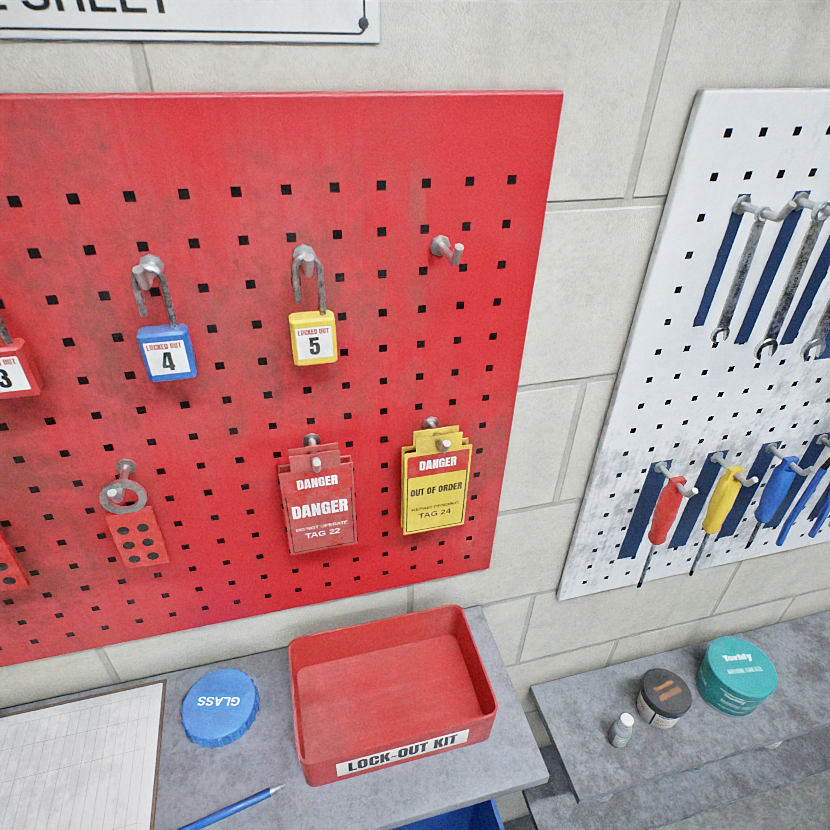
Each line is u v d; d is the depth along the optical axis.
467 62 0.445
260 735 0.729
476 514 0.746
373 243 0.498
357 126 0.440
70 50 0.380
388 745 0.663
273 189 0.451
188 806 0.665
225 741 0.714
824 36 0.505
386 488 0.675
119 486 0.532
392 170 0.466
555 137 0.484
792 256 0.627
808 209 0.596
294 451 0.580
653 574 0.952
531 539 0.828
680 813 1.201
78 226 0.431
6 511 0.561
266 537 0.672
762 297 0.650
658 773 0.984
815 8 0.489
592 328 0.630
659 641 1.134
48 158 0.402
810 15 0.491
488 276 0.545
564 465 0.752
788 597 1.168
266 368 0.542
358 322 0.539
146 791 0.672
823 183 0.581
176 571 0.667
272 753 0.713
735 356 0.696
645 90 0.492
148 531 0.568
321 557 0.717
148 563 0.591
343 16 0.405
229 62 0.406
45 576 0.621
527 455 0.722
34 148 0.396
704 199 0.557
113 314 0.476
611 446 0.735
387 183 0.471
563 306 0.603
